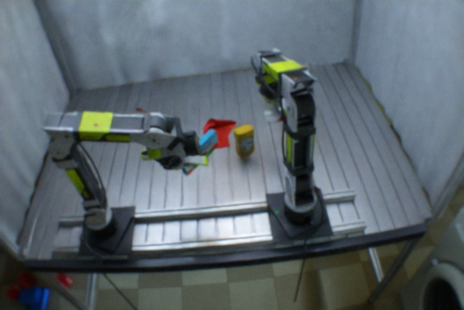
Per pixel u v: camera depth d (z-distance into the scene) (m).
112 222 1.041
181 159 0.921
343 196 1.127
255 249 1.066
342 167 1.253
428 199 2.058
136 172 1.315
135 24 1.524
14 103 1.190
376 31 1.412
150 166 1.332
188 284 1.825
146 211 1.146
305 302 1.696
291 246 1.052
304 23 1.591
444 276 1.119
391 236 1.034
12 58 1.173
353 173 1.229
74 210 1.204
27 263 1.048
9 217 1.085
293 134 0.857
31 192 1.268
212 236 1.098
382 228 1.056
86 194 0.909
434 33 0.942
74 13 1.446
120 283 1.842
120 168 1.337
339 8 1.525
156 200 1.215
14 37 1.173
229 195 1.208
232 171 1.283
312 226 1.034
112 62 1.655
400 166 1.230
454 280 1.047
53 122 0.758
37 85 1.389
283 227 1.045
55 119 0.767
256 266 1.875
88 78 1.712
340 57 1.729
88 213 0.968
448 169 0.969
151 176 1.298
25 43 1.264
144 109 1.588
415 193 1.136
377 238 1.036
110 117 0.800
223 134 1.418
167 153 0.848
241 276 1.839
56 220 1.175
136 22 1.517
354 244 1.032
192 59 1.701
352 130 1.386
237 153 1.279
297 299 1.714
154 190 1.247
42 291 1.745
